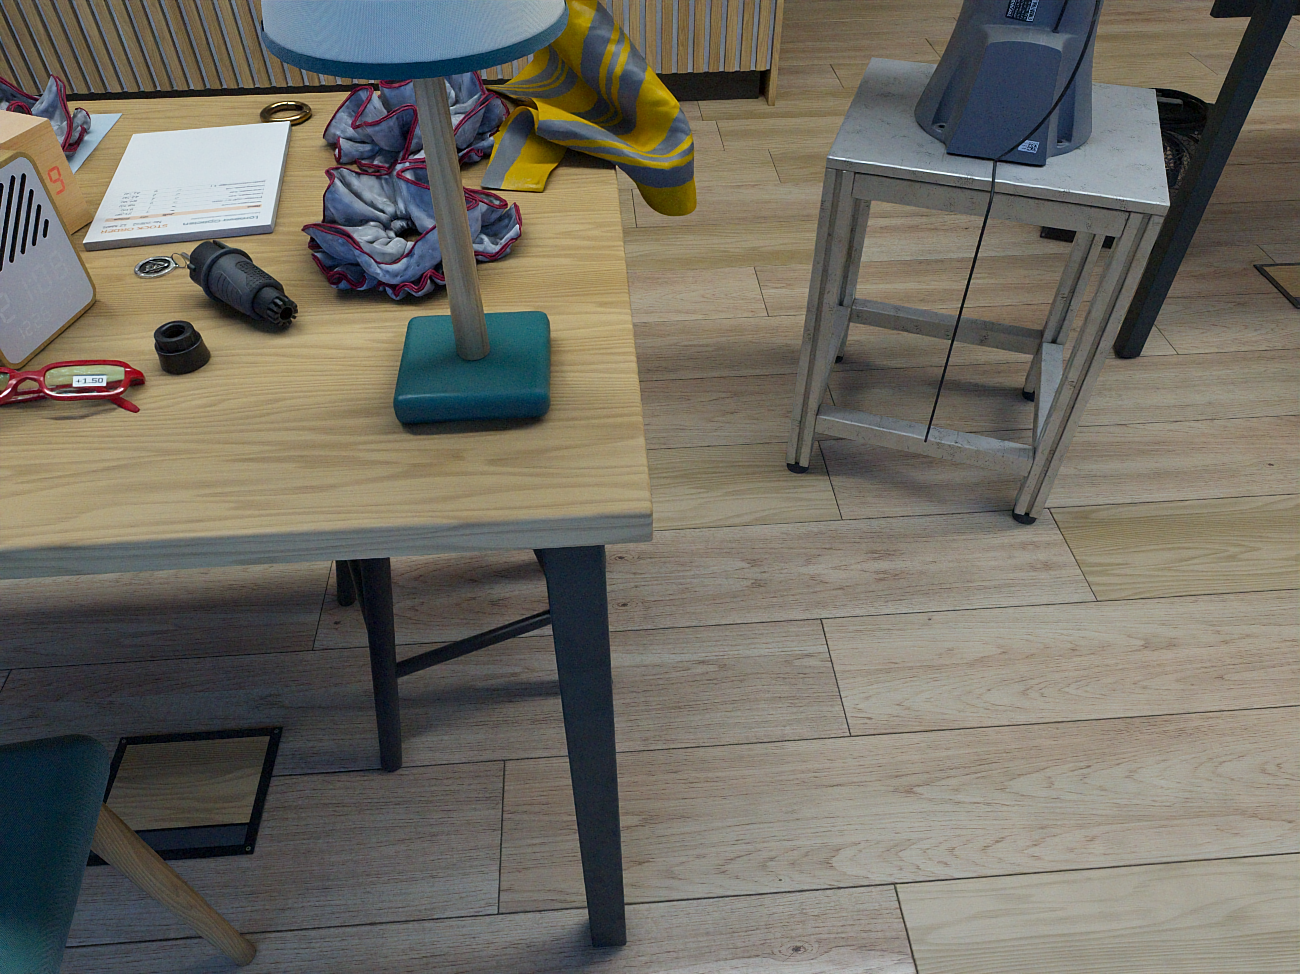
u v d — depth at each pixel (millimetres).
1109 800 1208
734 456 1685
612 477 567
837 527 1558
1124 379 1839
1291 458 1672
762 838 1175
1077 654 1372
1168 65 3007
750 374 1857
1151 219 1167
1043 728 1284
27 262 640
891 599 1447
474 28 420
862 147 1268
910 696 1322
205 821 1192
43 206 647
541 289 718
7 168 614
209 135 901
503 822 1192
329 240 698
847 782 1228
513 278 729
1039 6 1143
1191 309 2012
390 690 1168
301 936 1093
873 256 2176
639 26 2610
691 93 2809
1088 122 1262
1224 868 1144
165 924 1104
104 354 661
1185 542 1529
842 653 1375
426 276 713
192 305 705
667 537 1544
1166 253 1714
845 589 1462
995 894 1123
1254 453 1682
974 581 1472
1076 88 1214
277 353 660
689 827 1186
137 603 1451
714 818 1194
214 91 2705
